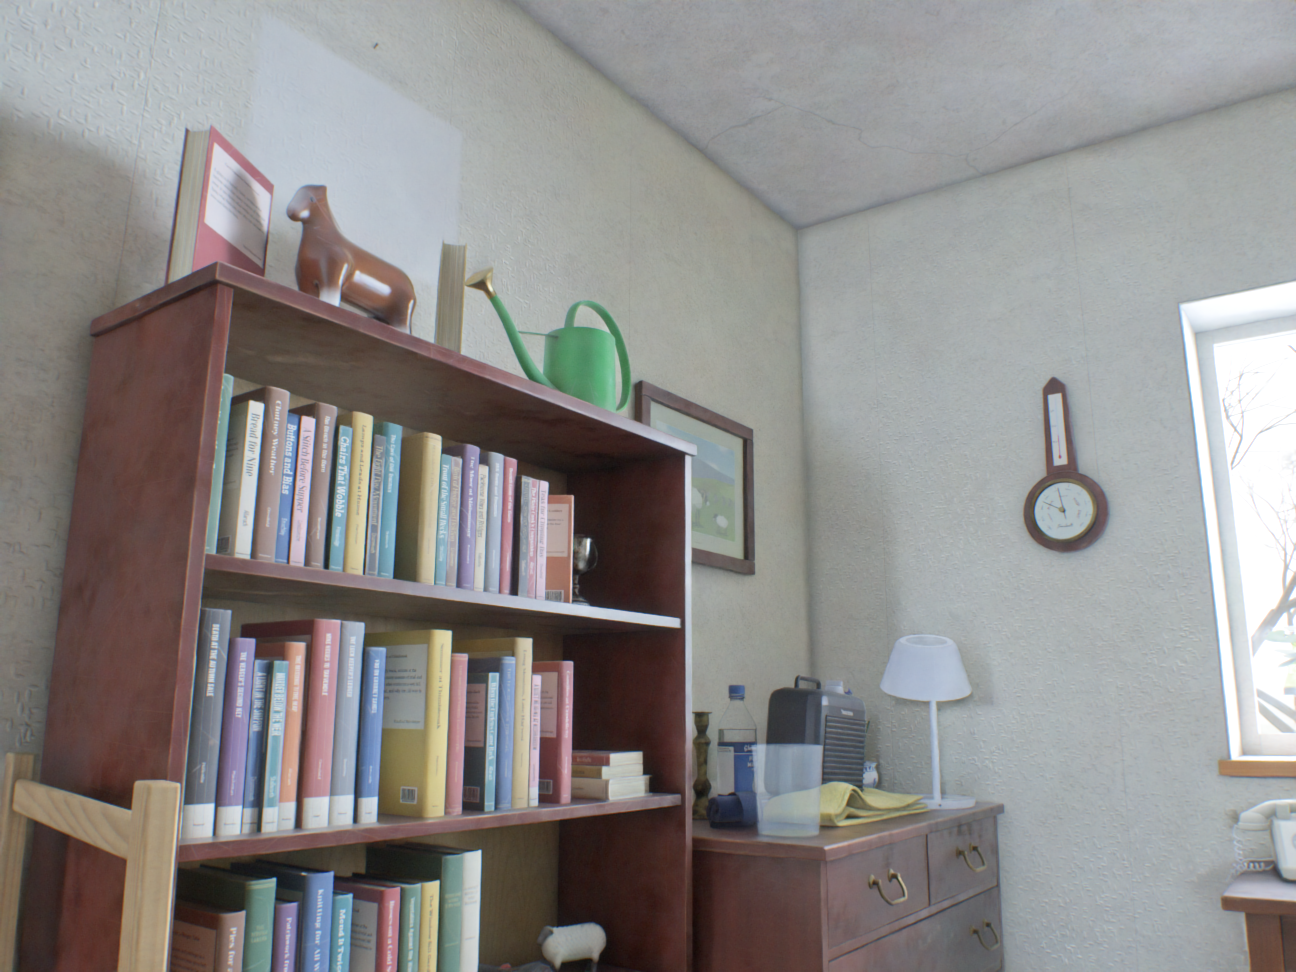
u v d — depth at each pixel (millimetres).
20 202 1150
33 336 1146
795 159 2514
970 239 2570
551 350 1580
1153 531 2190
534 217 1925
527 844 1661
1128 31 2009
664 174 2332
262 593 1200
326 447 1172
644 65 2147
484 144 1833
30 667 1099
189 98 1349
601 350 1576
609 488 1800
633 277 2174
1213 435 2341
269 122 1453
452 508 1323
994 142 2424
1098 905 2115
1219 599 2147
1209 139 2264
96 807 750
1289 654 2026
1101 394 2309
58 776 1047
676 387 2258
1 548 1090
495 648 1410
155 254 1284
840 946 1547
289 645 1104
